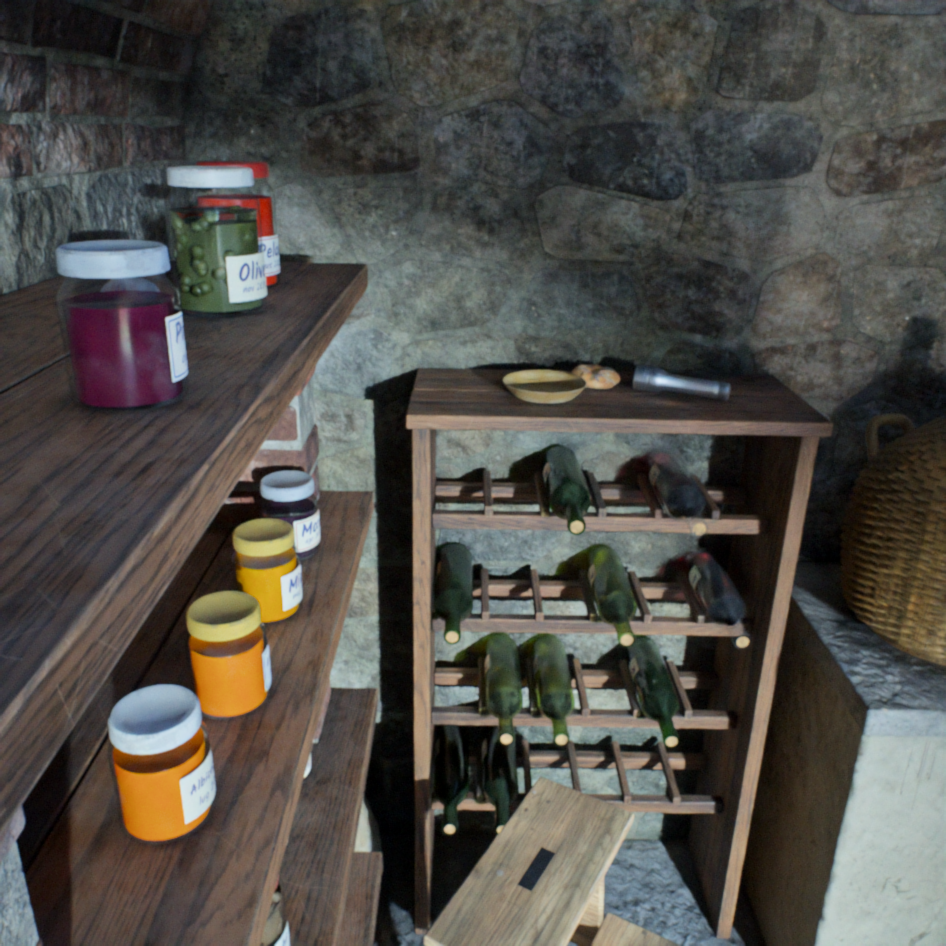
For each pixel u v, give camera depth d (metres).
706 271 1.599
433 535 1.667
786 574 1.524
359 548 1.149
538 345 1.650
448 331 1.644
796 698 1.687
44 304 0.871
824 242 1.584
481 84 1.483
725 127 1.507
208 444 0.497
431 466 1.510
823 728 1.558
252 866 0.638
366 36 1.456
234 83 1.484
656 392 1.532
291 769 0.735
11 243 0.949
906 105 1.494
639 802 1.814
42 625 0.314
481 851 2.061
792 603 1.664
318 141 1.516
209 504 0.472
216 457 0.484
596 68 1.472
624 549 1.812
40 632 0.310
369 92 1.489
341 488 1.760
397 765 2.025
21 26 0.903
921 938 1.564
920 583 1.391
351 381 1.677
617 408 1.439
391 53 1.464
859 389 1.684
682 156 1.528
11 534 0.383
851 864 1.498
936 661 1.468
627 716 1.733
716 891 1.855
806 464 1.447
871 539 1.453
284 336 0.758
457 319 1.631
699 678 1.860
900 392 1.686
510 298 1.621
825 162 1.532
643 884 1.980
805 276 1.603
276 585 0.934
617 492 1.697
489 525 1.574
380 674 1.929
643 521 1.571
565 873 1.384
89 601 0.331
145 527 0.393
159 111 1.364
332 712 1.377
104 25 1.090
